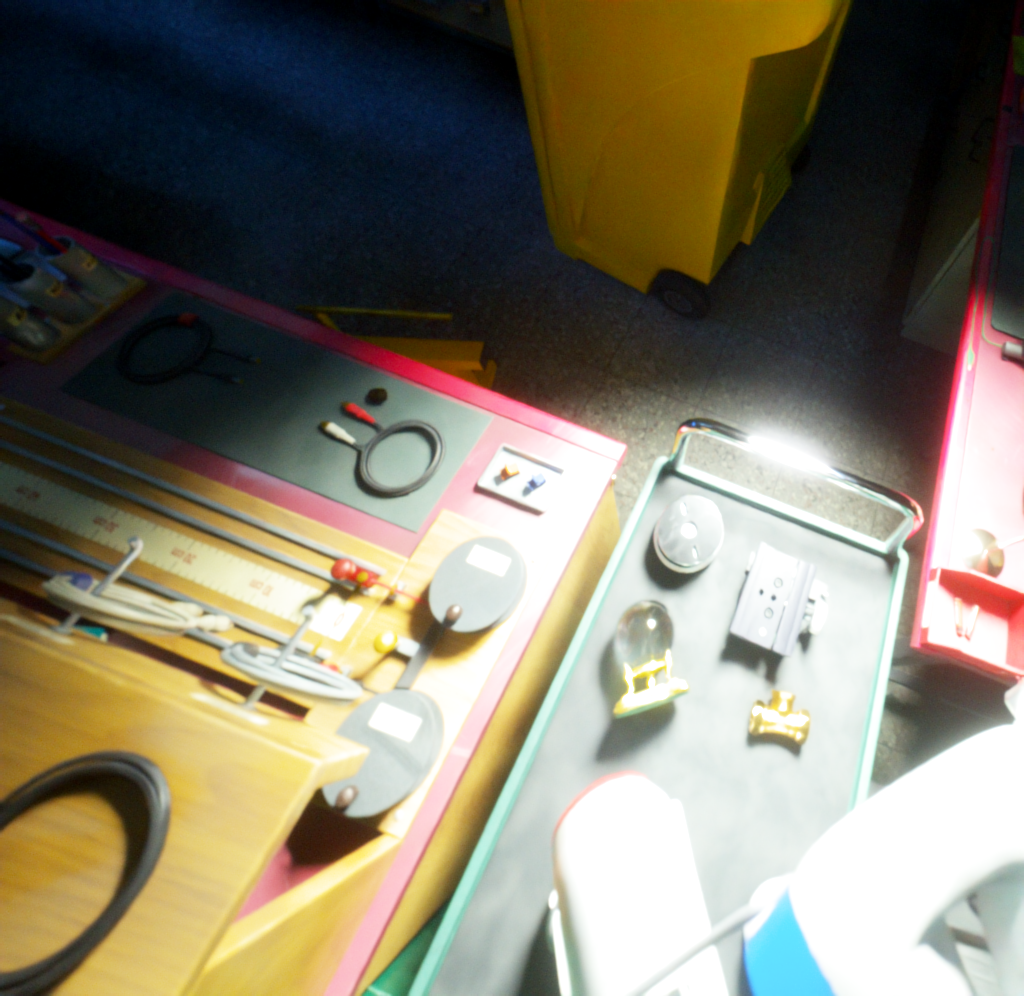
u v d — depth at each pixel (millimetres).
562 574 791
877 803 330
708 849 707
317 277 1798
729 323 1992
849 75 2896
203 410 800
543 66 1365
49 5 2171
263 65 2213
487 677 695
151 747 368
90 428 765
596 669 782
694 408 1803
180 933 331
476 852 658
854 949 274
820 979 272
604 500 946
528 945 637
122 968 320
